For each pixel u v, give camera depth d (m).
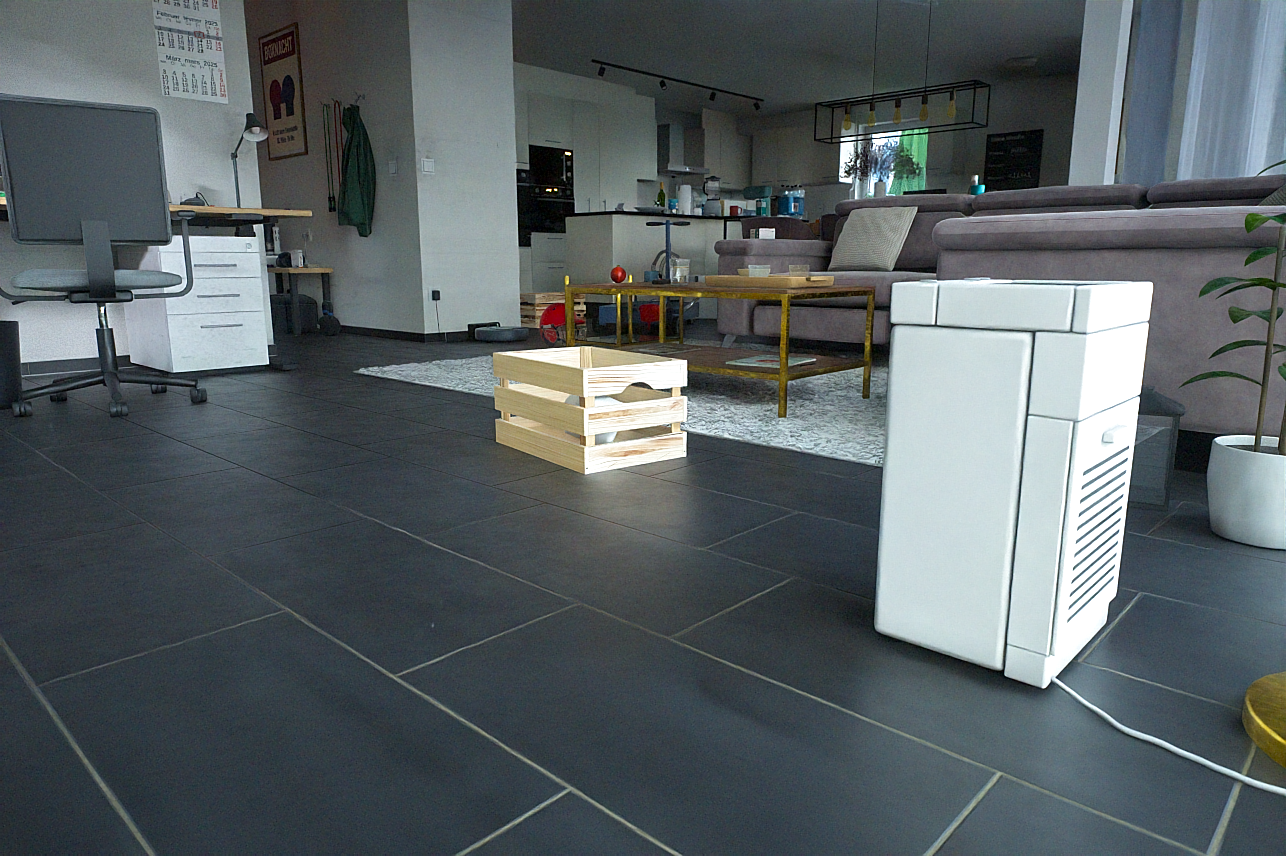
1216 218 1.723
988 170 9.350
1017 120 9.081
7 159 2.456
